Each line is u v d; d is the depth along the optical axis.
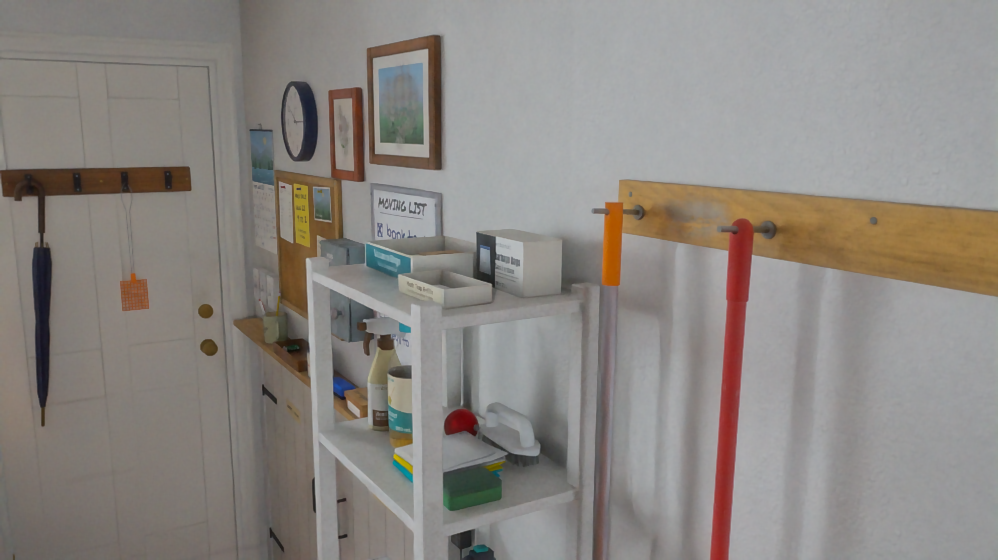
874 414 0.923
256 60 2.887
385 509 2.246
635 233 1.216
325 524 1.641
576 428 1.343
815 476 1.000
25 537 2.946
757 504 1.085
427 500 1.204
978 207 0.803
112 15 2.805
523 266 1.292
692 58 1.109
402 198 1.931
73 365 2.935
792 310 1.006
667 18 1.142
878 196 0.894
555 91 1.384
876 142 0.890
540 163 1.442
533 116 1.447
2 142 2.711
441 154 1.759
